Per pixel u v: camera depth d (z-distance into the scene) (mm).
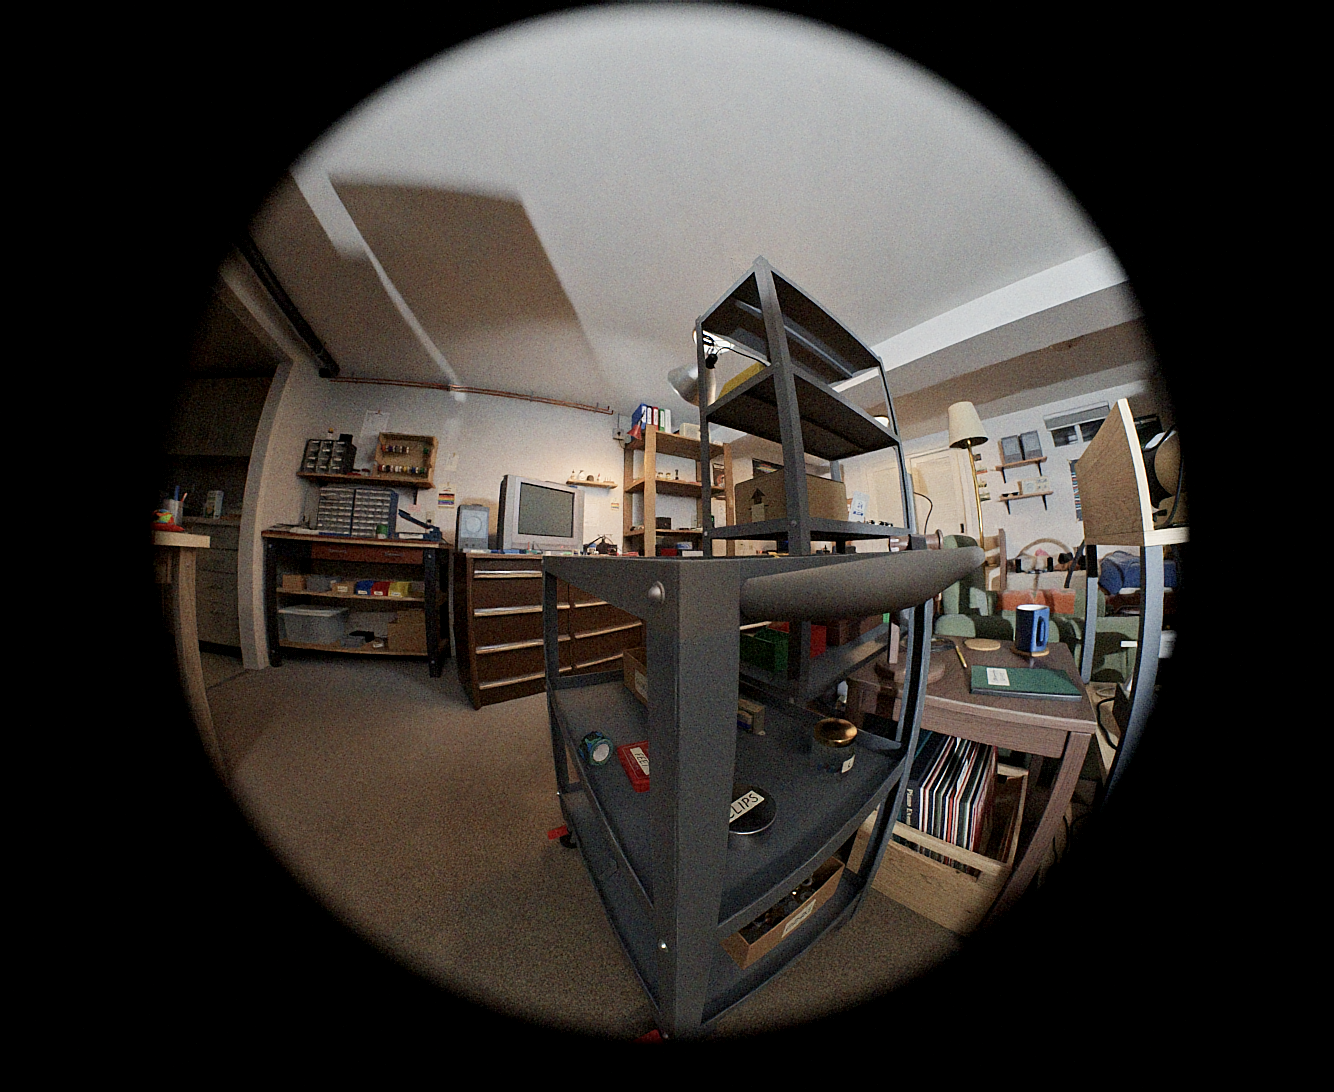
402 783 576
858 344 982
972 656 446
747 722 449
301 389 1120
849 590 92
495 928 246
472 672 1194
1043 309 643
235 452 890
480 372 1878
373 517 1614
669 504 2937
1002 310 834
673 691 120
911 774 387
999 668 344
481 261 983
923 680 288
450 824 493
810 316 878
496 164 562
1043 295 620
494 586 1357
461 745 876
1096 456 220
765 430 1047
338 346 1182
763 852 202
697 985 88
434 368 1716
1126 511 145
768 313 652
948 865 233
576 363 1921
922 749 452
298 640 1060
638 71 329
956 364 1275
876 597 88
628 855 206
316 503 1406
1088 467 262
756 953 174
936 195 540
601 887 320
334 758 533
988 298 882
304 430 1245
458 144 442
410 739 812
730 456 2731
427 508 1877
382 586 1508
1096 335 669
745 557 642
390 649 1374
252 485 841
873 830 291
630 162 647
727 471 2691
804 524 582
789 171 641
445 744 853
